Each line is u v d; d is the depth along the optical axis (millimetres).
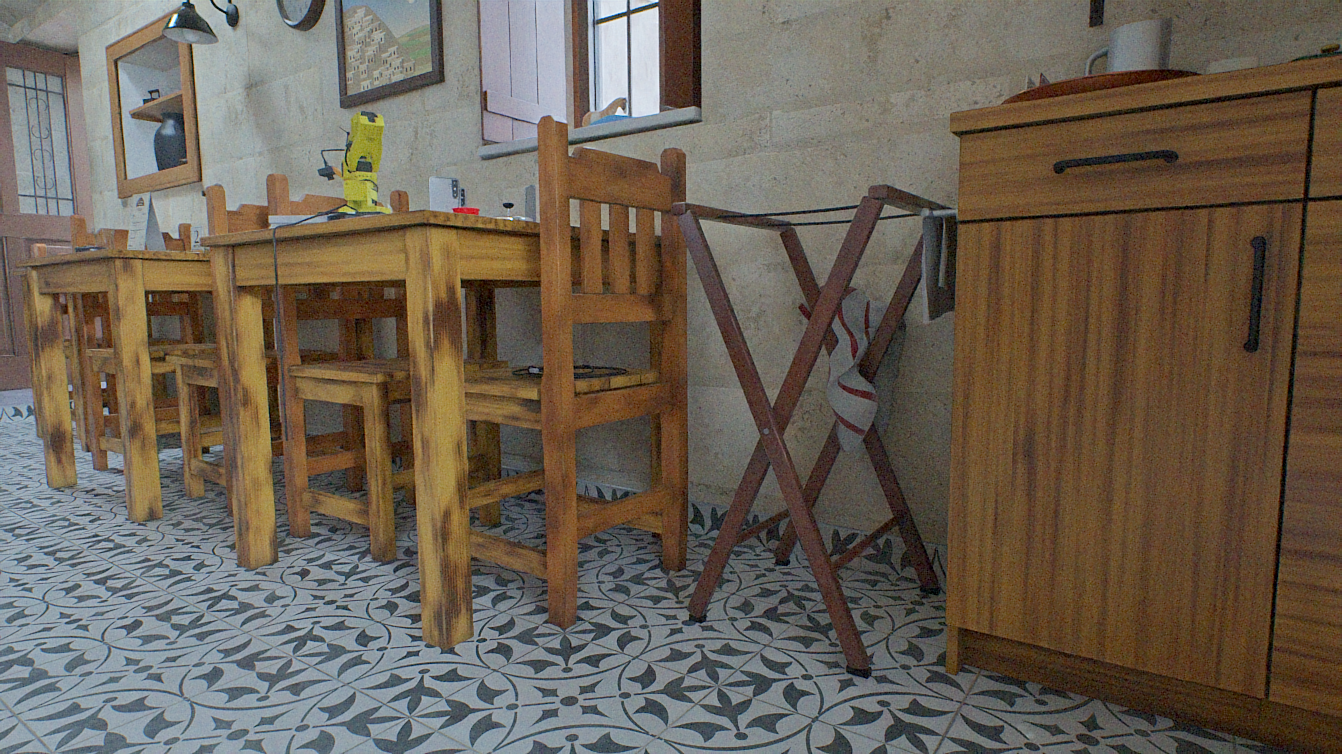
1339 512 882
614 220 1429
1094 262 1005
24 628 1392
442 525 1266
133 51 3619
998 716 1070
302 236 1412
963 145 1088
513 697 1134
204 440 2341
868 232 1134
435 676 1200
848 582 1581
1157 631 1002
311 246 1436
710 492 1900
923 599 1488
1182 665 988
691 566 1684
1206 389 946
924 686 1155
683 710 1094
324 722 1071
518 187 2199
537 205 2158
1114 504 1017
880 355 1506
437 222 1202
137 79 3836
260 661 1255
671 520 1643
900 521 1505
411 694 1145
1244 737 1010
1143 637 1012
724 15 1751
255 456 1679
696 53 1899
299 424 1892
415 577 1632
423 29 2354
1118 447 1008
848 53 1590
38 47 4729
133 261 2013
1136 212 988
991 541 1116
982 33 1433
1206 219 930
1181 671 990
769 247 1738
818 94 1636
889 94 1548
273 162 2982
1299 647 916
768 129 1713
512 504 2212
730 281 1808
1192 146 932
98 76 3916
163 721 1077
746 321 1793
